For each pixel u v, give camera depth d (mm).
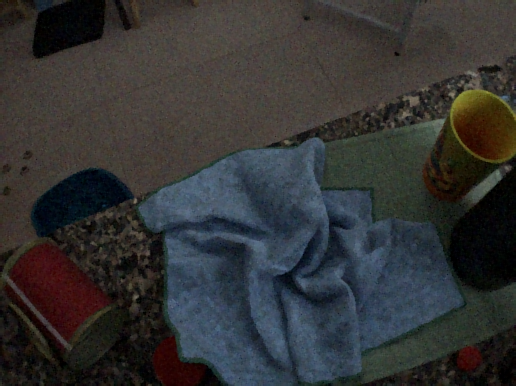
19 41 1788
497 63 578
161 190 505
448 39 1696
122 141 1561
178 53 1698
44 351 446
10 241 1432
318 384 421
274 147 531
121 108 1614
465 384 423
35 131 1596
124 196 1441
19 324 444
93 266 488
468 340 441
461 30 1716
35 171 1531
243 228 496
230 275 473
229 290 469
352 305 418
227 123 1572
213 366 405
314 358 430
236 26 1739
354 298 423
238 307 464
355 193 506
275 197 467
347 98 1595
